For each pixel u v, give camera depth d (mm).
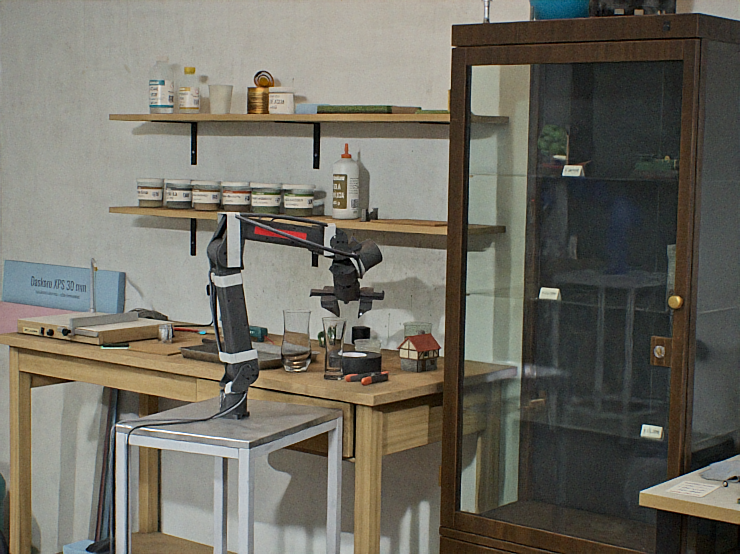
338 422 3198
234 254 3020
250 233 3051
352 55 3898
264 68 4110
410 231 3540
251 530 2874
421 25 3743
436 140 3736
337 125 3949
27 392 4042
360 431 3221
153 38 4398
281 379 3342
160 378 3639
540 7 3300
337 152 3955
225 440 2868
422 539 3851
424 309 3797
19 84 4833
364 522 3231
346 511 4018
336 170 3773
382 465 3924
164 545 4324
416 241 3799
